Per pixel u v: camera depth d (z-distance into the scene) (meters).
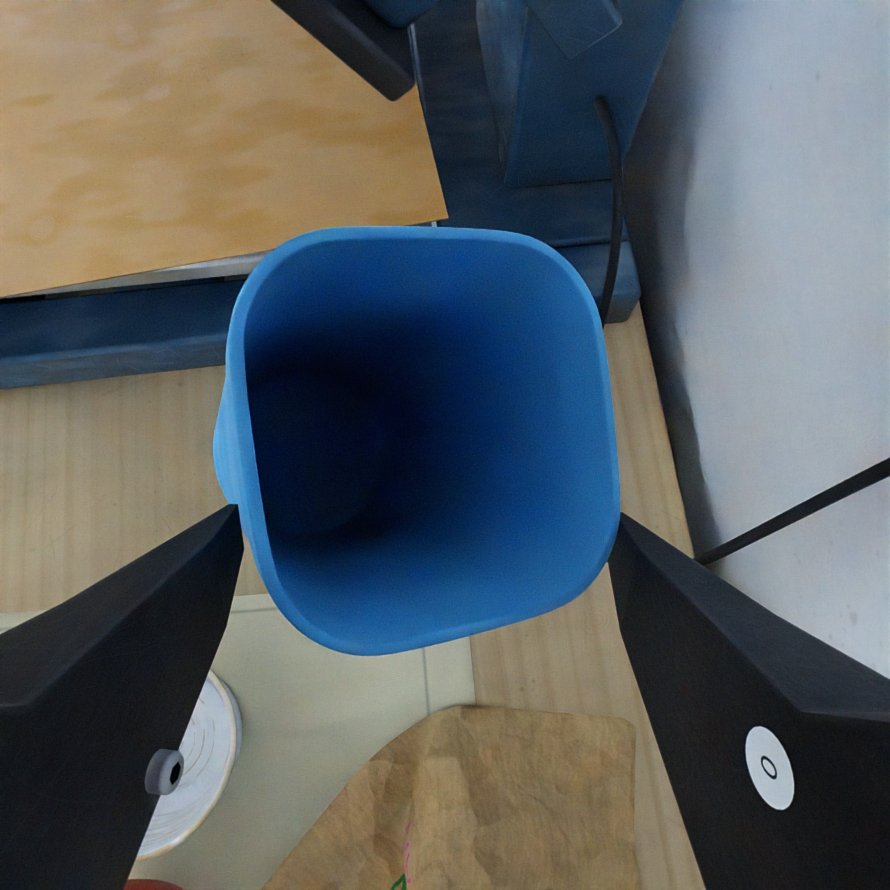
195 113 0.347
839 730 0.068
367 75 0.241
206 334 0.401
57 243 0.327
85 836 0.082
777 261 0.339
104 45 0.357
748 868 0.085
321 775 0.387
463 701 0.399
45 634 0.082
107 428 0.437
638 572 0.112
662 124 0.457
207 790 0.369
